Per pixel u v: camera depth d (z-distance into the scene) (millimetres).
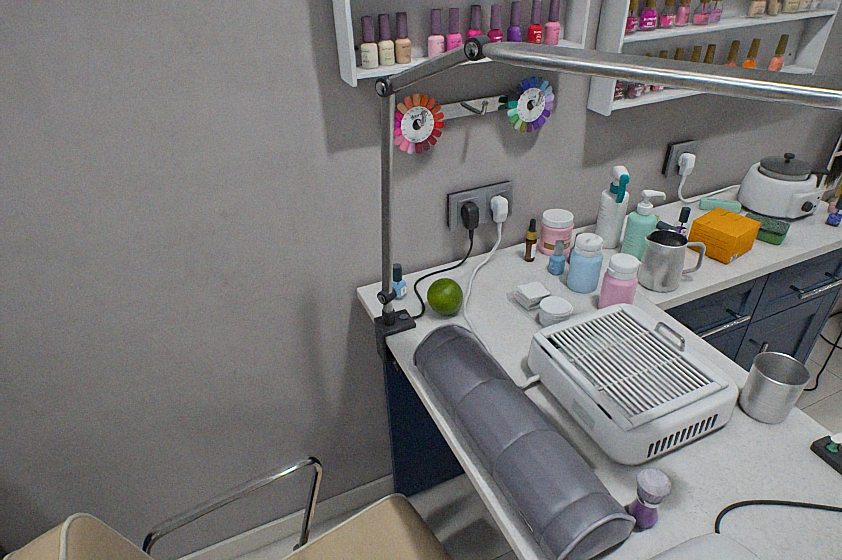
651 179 1383
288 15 843
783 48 1264
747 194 1370
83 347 980
